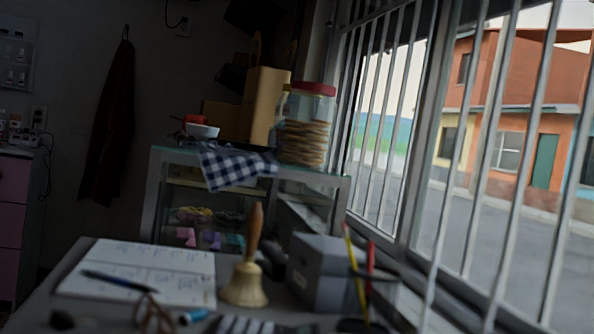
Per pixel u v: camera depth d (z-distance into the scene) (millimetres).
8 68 2833
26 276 2729
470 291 921
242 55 2479
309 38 2127
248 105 1887
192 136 1410
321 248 916
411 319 868
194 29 2993
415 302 968
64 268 901
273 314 854
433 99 1170
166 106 3009
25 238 2605
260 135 1822
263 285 997
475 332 832
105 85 2868
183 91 3017
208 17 3000
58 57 2881
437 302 960
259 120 1813
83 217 2989
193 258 1068
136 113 2983
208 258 1087
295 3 2134
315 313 889
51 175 2936
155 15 2948
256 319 778
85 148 2954
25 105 2875
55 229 2969
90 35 2898
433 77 1152
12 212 2534
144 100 2984
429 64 1157
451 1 1155
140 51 2953
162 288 862
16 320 673
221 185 1181
